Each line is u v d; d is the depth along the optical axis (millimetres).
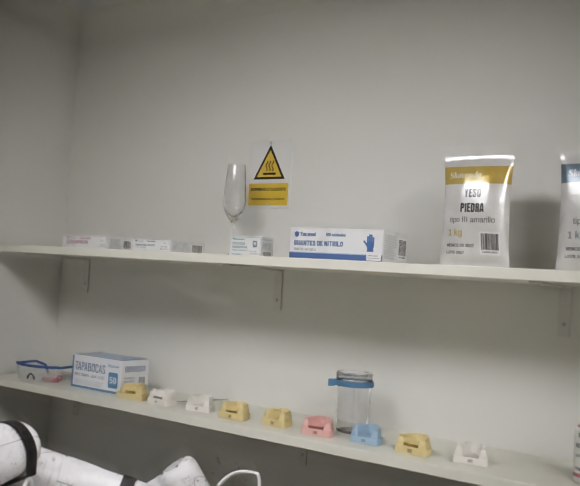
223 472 2078
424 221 1814
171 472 1342
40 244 2425
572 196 1467
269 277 2045
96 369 2086
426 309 1794
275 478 1986
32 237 2399
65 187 2502
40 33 2405
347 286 1913
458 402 1735
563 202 1482
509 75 1729
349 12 1972
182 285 2208
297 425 1785
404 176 1851
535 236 1669
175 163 2259
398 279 1839
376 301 1867
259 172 2086
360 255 1649
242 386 2065
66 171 2504
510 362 1678
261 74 2111
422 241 1813
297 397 1968
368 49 1933
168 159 2276
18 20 2336
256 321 2057
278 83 2077
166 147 2284
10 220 2331
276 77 2083
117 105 2412
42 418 2449
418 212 1824
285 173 2038
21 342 2375
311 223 1986
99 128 2449
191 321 2180
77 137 2502
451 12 1817
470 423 1716
